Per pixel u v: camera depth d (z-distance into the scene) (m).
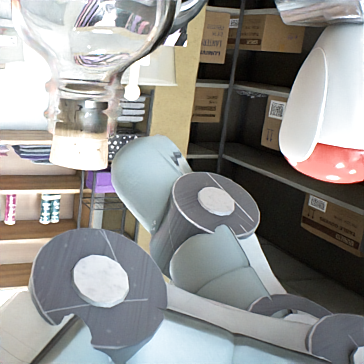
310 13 0.141
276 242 3.996
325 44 0.139
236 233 0.084
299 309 0.073
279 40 3.589
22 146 2.267
